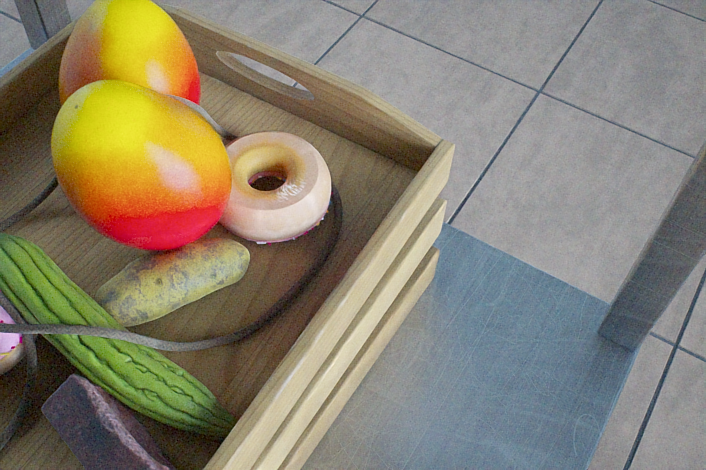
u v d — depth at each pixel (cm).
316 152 55.9
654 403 85.6
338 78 58.0
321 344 48.2
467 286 69.2
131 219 46.2
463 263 70.7
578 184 103.5
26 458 45.3
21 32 115.8
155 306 48.7
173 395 44.8
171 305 49.3
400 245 55.6
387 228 52.1
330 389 55.6
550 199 101.8
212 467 42.1
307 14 121.4
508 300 68.6
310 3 123.0
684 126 110.9
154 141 44.9
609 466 81.0
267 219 52.5
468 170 104.0
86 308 46.0
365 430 60.9
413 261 60.6
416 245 59.0
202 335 50.6
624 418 84.2
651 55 119.6
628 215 100.8
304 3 122.9
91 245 54.3
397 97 111.5
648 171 105.5
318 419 56.7
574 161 105.9
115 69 50.5
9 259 46.4
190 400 45.2
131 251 54.2
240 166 54.6
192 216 47.9
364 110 57.9
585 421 62.3
